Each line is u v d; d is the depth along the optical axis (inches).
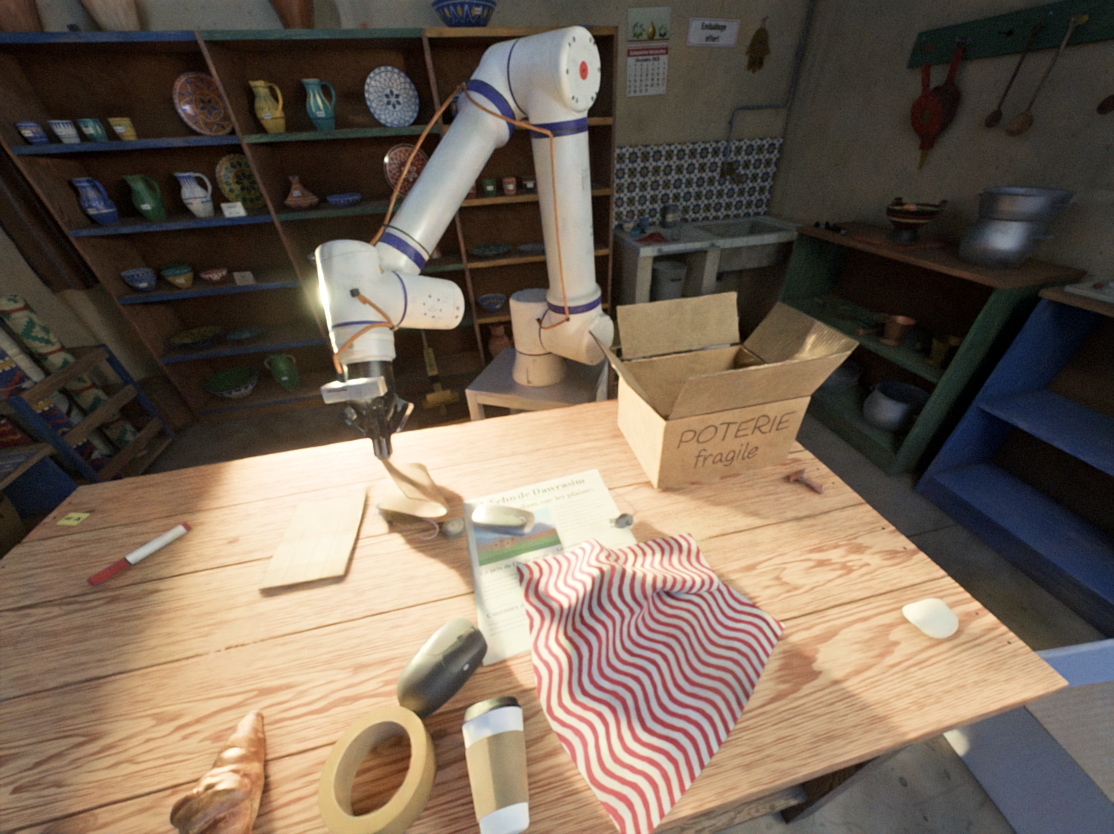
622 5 82.08
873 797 39.93
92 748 18.40
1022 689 18.71
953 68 65.14
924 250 67.00
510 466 32.68
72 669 21.25
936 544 62.88
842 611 22.00
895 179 78.35
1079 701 45.46
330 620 22.83
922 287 76.48
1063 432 53.37
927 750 42.68
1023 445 65.54
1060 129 56.08
